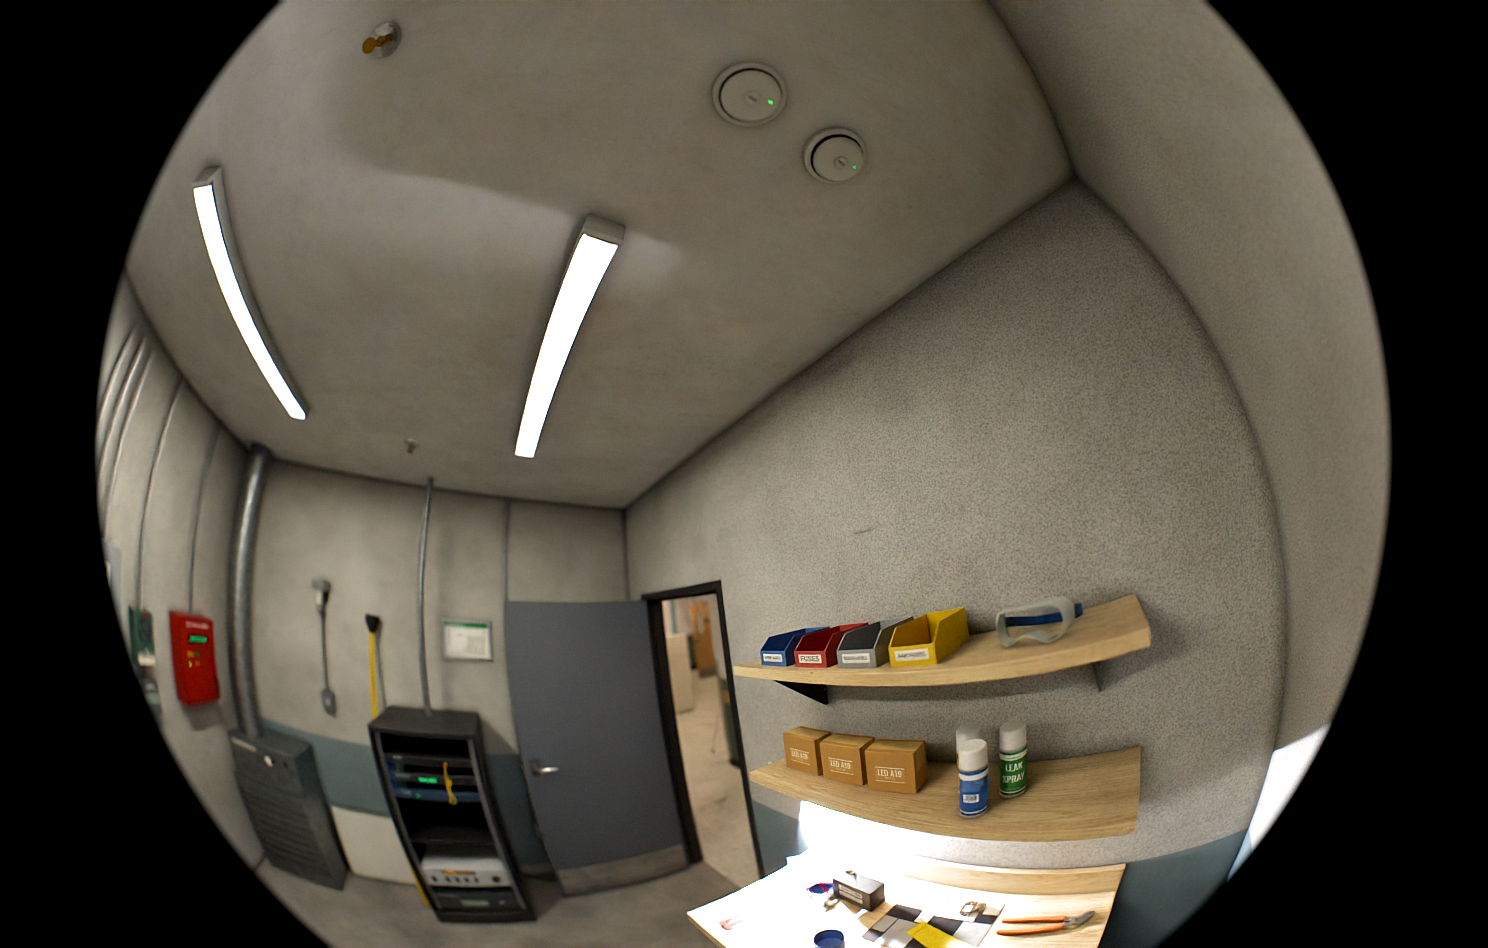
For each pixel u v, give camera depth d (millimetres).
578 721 1568
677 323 1013
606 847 1210
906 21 289
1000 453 726
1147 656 348
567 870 998
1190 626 285
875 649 670
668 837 1423
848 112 488
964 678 474
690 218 703
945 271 877
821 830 820
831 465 1150
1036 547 621
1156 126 135
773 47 365
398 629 1361
